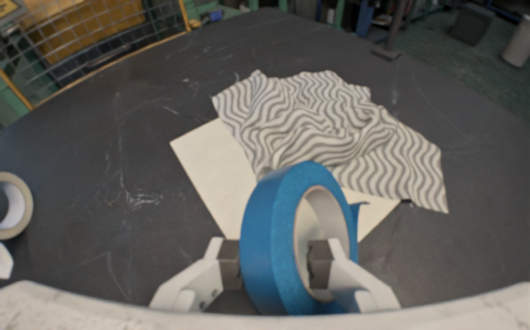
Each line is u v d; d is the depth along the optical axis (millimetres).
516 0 2990
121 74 493
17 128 399
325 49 520
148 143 344
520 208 250
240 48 534
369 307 61
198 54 526
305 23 633
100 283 215
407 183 270
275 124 301
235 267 86
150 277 222
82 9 536
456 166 299
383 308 61
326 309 97
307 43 542
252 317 53
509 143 326
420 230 245
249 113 336
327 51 513
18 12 351
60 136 368
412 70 463
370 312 54
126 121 380
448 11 3226
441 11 3107
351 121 326
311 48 524
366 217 259
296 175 105
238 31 607
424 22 2700
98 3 560
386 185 283
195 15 709
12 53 511
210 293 83
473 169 295
